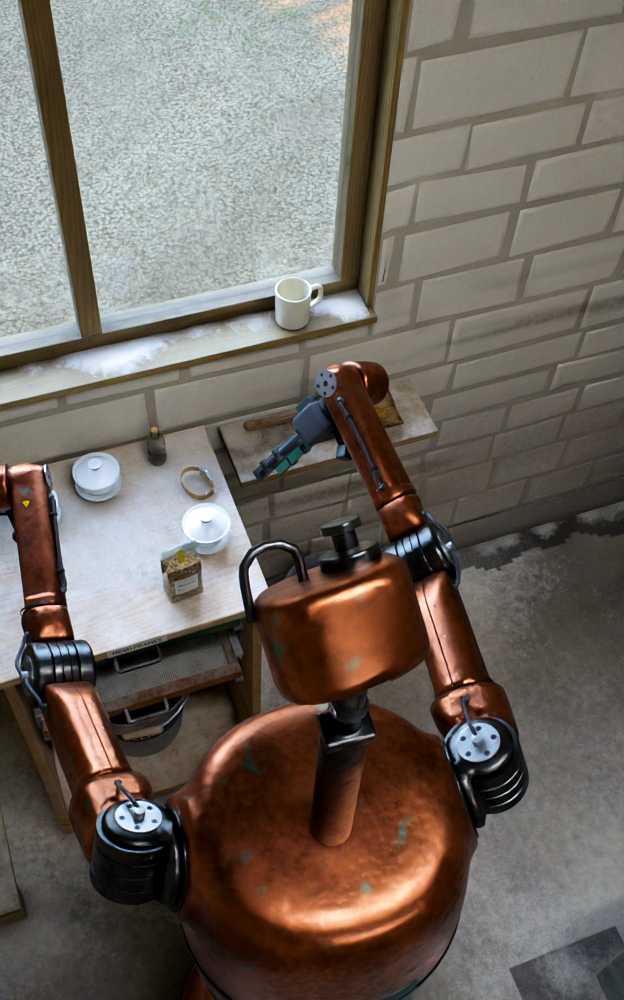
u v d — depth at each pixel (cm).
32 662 159.7
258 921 123.9
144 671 242.0
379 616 92.4
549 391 278.5
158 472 228.7
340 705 102.4
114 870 131.3
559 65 194.8
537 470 308.2
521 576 323.2
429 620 158.0
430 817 131.5
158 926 259.2
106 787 139.5
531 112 201.5
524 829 277.3
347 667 91.8
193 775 137.4
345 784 113.8
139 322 217.0
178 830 132.8
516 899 266.7
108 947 255.9
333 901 124.9
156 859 131.6
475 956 258.3
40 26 161.2
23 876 264.8
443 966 256.6
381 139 196.0
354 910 124.5
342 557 95.7
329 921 123.7
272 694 296.7
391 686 299.7
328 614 91.0
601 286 250.8
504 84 193.8
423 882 127.0
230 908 125.1
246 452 236.0
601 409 294.2
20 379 211.2
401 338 239.9
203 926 129.8
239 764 134.7
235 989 135.2
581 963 258.2
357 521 96.8
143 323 216.9
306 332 222.4
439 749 138.7
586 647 309.8
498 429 283.7
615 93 205.3
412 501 171.9
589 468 318.3
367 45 184.0
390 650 92.9
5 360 211.1
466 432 279.2
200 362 217.9
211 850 128.5
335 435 190.3
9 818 273.2
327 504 283.3
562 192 221.0
